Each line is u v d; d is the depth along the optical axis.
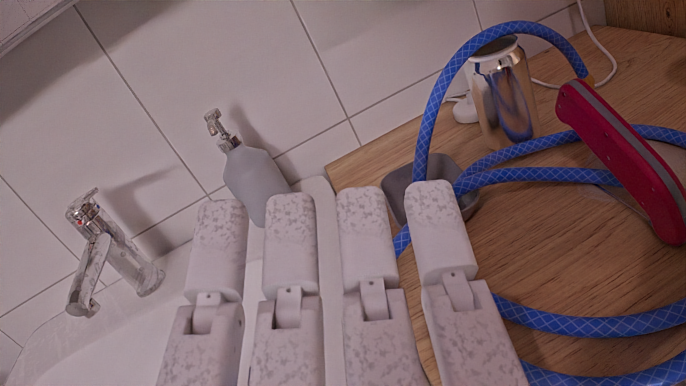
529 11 0.578
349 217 0.102
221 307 0.089
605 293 0.258
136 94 0.503
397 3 0.530
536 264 0.305
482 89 0.394
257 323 0.084
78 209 0.459
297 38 0.521
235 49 0.509
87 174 0.534
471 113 0.514
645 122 0.373
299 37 0.521
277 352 0.077
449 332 0.078
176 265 0.567
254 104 0.549
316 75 0.551
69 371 0.509
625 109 0.404
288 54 0.529
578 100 0.292
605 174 0.324
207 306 0.090
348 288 0.096
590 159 0.369
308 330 0.081
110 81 0.486
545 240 0.319
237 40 0.504
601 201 0.323
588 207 0.325
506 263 0.319
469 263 0.092
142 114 0.517
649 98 0.399
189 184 0.580
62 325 0.577
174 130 0.538
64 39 0.447
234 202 0.107
